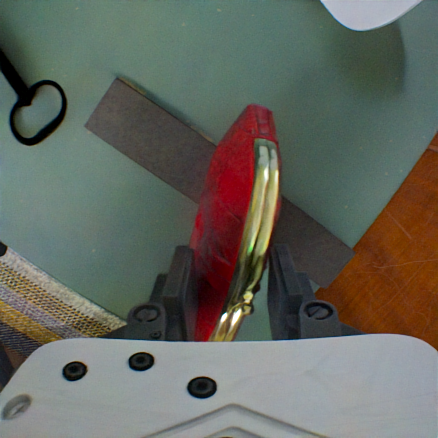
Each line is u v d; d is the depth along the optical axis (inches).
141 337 3.64
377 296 13.11
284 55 7.57
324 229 9.08
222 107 7.86
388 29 7.51
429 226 12.52
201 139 7.96
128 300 9.28
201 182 8.31
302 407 2.06
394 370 2.29
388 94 8.11
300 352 2.60
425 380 2.17
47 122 7.46
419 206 13.65
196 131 7.98
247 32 7.31
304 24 7.34
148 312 4.17
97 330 32.34
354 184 8.86
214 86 7.67
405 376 2.22
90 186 8.12
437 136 14.68
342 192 8.89
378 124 8.37
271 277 5.35
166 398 2.18
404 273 12.47
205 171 8.23
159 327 3.81
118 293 9.17
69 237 8.49
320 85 7.90
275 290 4.84
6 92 7.05
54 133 7.57
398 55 7.77
